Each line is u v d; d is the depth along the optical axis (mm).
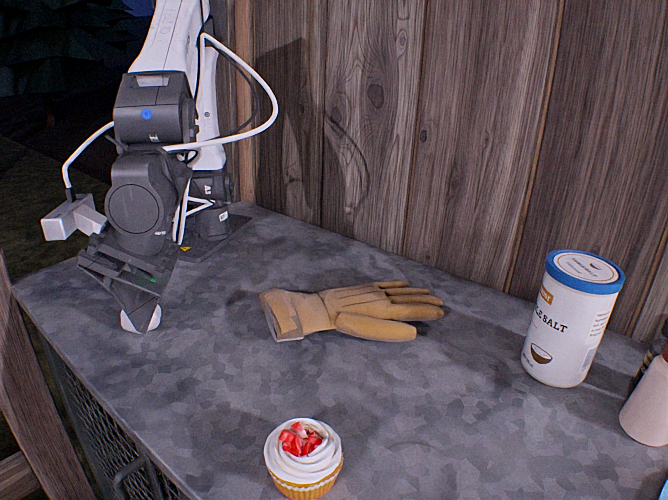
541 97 546
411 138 689
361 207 796
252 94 884
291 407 440
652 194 494
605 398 453
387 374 491
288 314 531
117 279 460
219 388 459
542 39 520
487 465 377
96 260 455
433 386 475
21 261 2457
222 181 710
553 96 536
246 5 812
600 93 498
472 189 651
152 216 393
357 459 384
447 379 485
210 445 390
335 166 803
